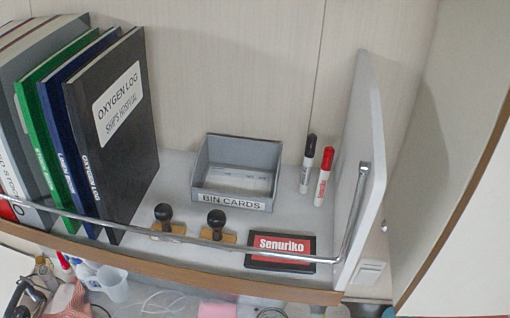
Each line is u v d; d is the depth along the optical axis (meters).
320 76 0.628
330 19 0.558
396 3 0.516
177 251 0.577
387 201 0.736
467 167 0.383
